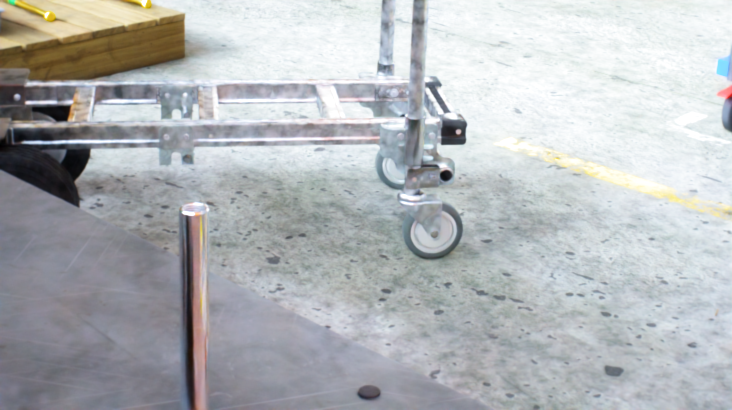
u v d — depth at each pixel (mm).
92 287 655
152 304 641
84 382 567
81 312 629
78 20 3716
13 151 2377
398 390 574
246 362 591
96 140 2470
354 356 602
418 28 2450
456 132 2592
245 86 2777
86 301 640
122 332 612
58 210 747
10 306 631
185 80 2762
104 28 3647
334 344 612
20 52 3446
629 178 3115
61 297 643
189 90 2737
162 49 3834
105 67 3682
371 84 2813
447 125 2577
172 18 3830
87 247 701
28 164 2358
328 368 590
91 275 669
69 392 558
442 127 2577
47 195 768
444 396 571
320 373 585
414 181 2537
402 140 2561
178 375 577
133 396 558
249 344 607
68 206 754
